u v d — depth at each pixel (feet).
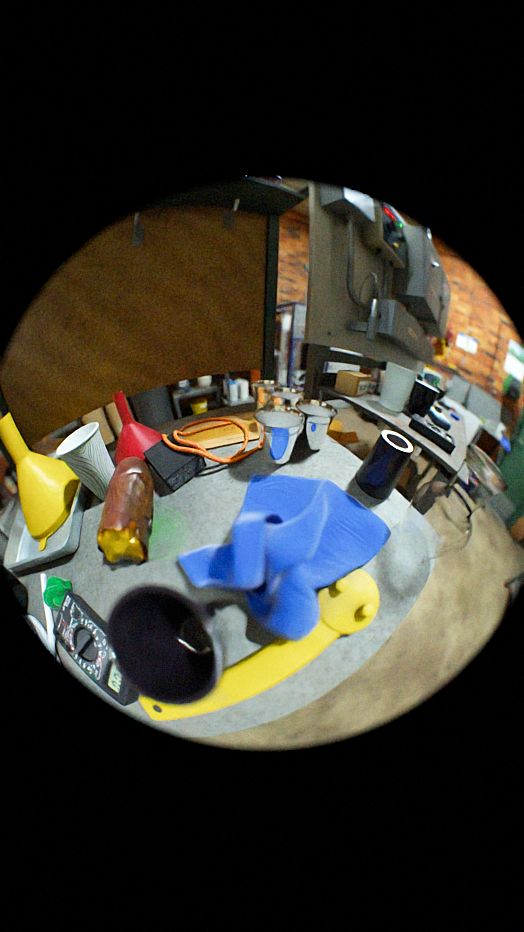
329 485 0.700
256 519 0.419
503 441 1.687
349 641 0.285
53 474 0.460
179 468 0.692
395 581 0.408
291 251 3.821
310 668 0.235
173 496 0.699
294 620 0.265
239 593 0.425
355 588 0.382
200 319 0.844
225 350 1.082
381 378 1.421
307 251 3.929
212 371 1.141
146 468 0.650
